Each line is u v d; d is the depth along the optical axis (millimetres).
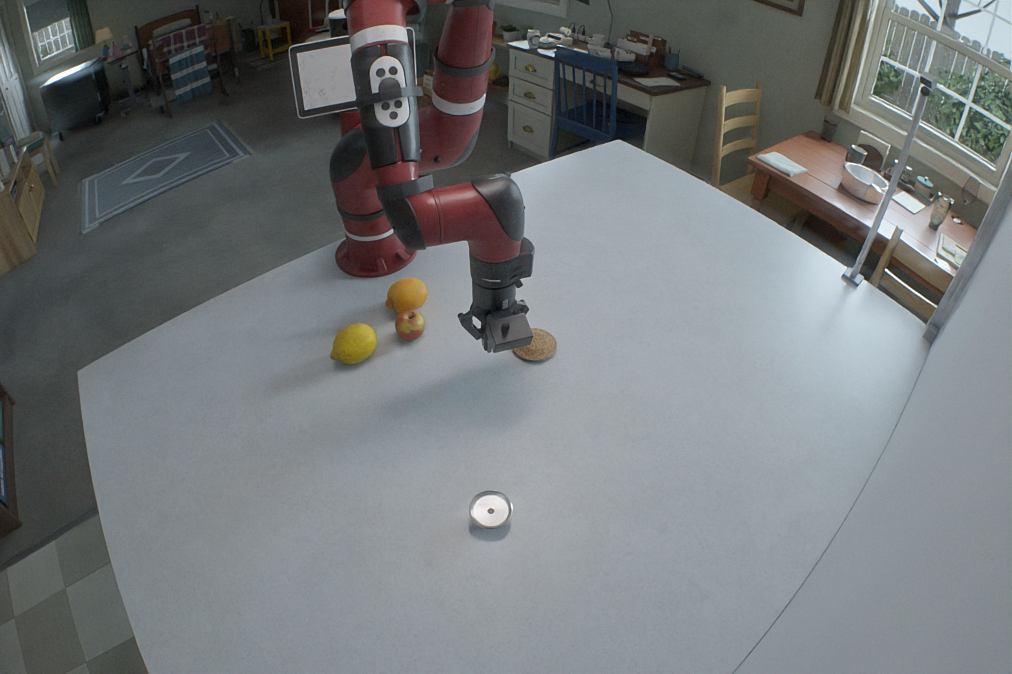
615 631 674
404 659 639
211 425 912
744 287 1242
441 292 1197
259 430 911
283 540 760
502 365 1043
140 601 644
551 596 716
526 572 744
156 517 759
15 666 969
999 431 299
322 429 921
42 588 1211
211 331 1095
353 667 624
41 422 1725
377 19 652
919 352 1088
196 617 645
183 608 651
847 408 964
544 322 1133
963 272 992
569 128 2786
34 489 1487
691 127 2788
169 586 673
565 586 728
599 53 2529
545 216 1436
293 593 697
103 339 2112
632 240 1366
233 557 728
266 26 5337
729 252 1349
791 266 1320
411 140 710
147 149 3816
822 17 1909
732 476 860
